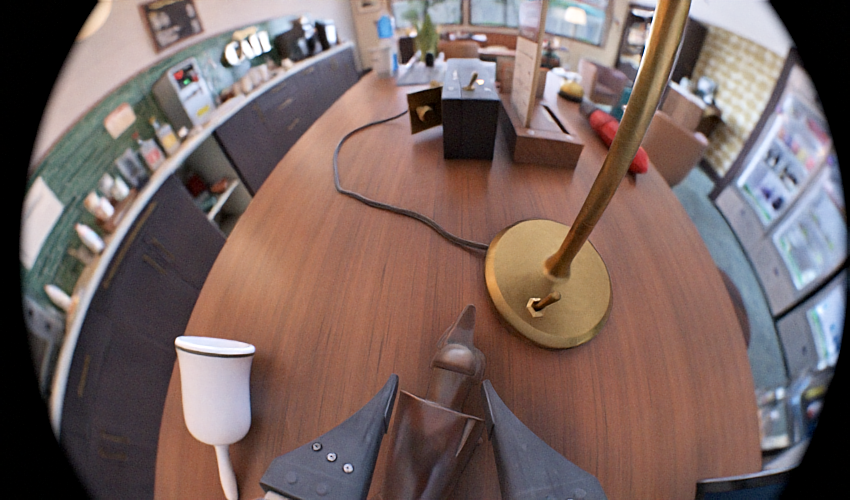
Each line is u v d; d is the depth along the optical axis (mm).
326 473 56
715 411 96
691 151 980
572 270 186
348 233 255
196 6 567
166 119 794
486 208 263
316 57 1769
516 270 191
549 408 145
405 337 187
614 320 176
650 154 1288
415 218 261
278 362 174
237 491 97
